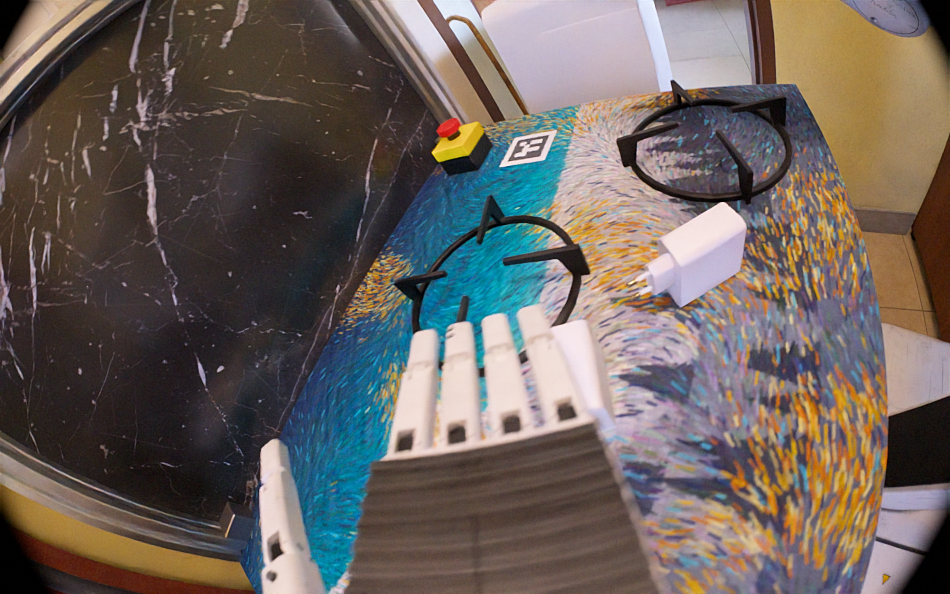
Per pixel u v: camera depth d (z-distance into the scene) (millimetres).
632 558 52
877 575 128
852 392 129
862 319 144
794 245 206
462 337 170
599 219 338
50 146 153
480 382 300
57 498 133
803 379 157
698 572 131
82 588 73
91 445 197
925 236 412
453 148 501
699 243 196
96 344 217
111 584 249
